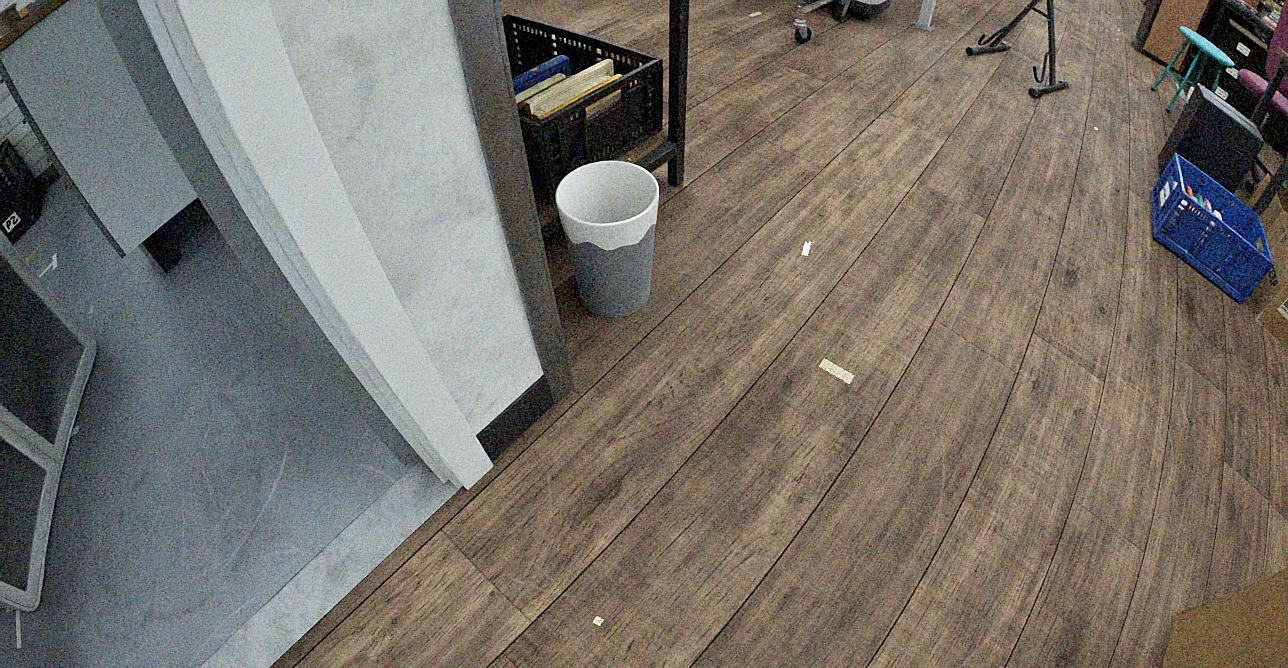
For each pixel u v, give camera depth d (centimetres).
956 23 222.8
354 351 58.5
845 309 114.5
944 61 192.0
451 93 50.4
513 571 84.2
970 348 107.7
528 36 133.6
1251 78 134.7
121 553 79.4
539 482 93.5
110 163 97.5
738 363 107.2
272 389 104.9
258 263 52.7
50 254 143.0
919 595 78.8
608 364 107.7
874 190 138.4
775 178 140.8
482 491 92.5
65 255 141.1
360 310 54.6
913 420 98.4
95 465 91.2
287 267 48.7
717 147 149.1
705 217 131.8
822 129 155.4
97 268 134.0
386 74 43.5
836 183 139.8
